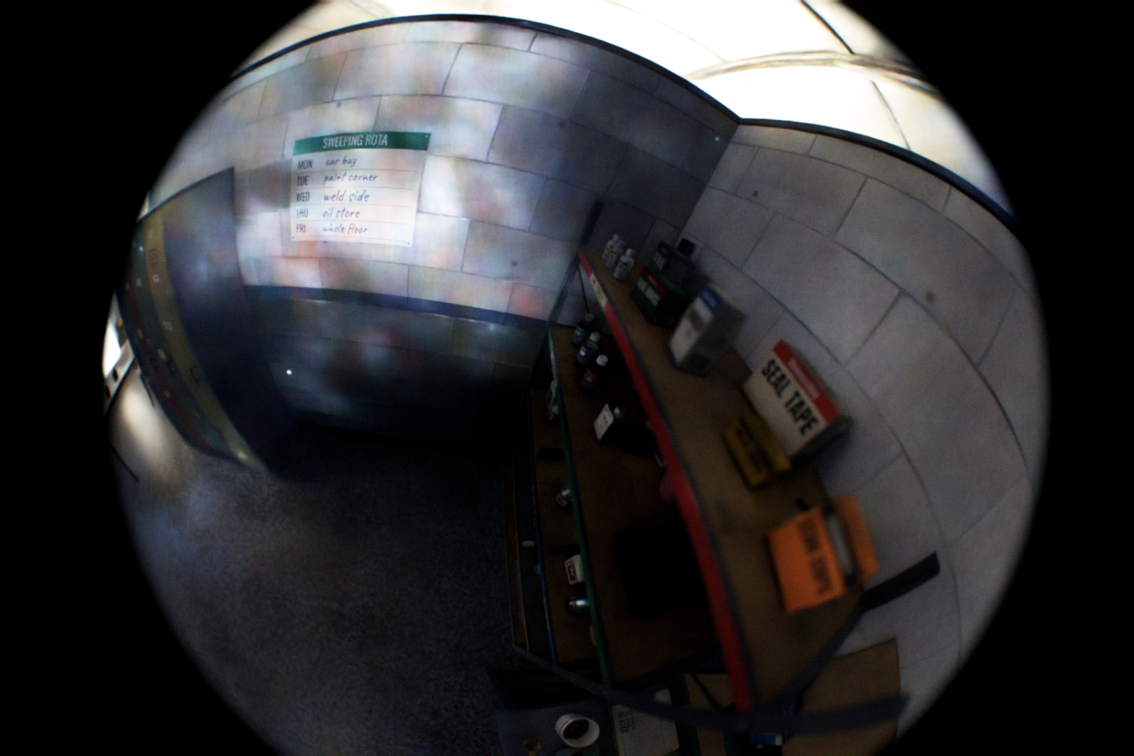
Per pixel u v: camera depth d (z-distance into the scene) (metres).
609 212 0.917
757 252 0.652
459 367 1.353
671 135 0.697
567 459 0.708
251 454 0.909
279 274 0.732
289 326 0.926
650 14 0.762
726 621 0.208
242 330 0.732
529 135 0.667
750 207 0.660
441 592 1.222
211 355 0.523
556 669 0.560
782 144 0.492
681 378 0.473
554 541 0.870
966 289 0.133
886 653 0.132
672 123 0.661
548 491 0.996
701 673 0.514
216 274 0.441
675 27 0.862
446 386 1.431
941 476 0.190
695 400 0.441
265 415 1.020
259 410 0.958
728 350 0.676
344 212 0.678
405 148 0.591
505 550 1.462
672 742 0.390
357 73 0.292
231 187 0.303
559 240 0.980
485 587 1.339
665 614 0.478
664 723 0.452
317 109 0.326
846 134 0.276
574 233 0.965
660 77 0.519
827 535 0.204
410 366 1.288
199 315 0.396
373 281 0.927
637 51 1.539
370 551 1.197
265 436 1.019
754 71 0.903
